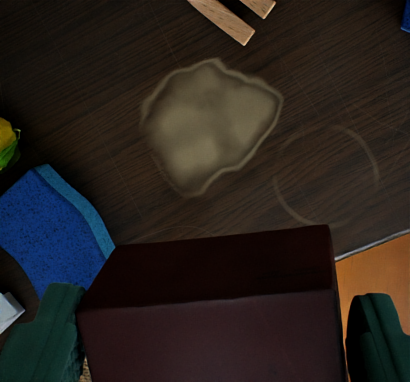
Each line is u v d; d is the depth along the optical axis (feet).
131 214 1.487
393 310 0.594
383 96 1.266
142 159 1.451
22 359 0.512
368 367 0.528
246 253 0.661
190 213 1.442
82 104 1.469
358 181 1.315
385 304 0.600
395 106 1.263
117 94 1.438
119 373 0.604
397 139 1.275
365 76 1.269
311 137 1.326
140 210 1.478
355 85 1.279
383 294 0.621
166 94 1.403
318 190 1.344
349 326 0.653
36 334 0.543
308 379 0.578
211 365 0.587
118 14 1.399
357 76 1.274
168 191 1.448
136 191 1.472
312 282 0.568
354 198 1.324
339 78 1.285
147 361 0.595
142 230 1.487
